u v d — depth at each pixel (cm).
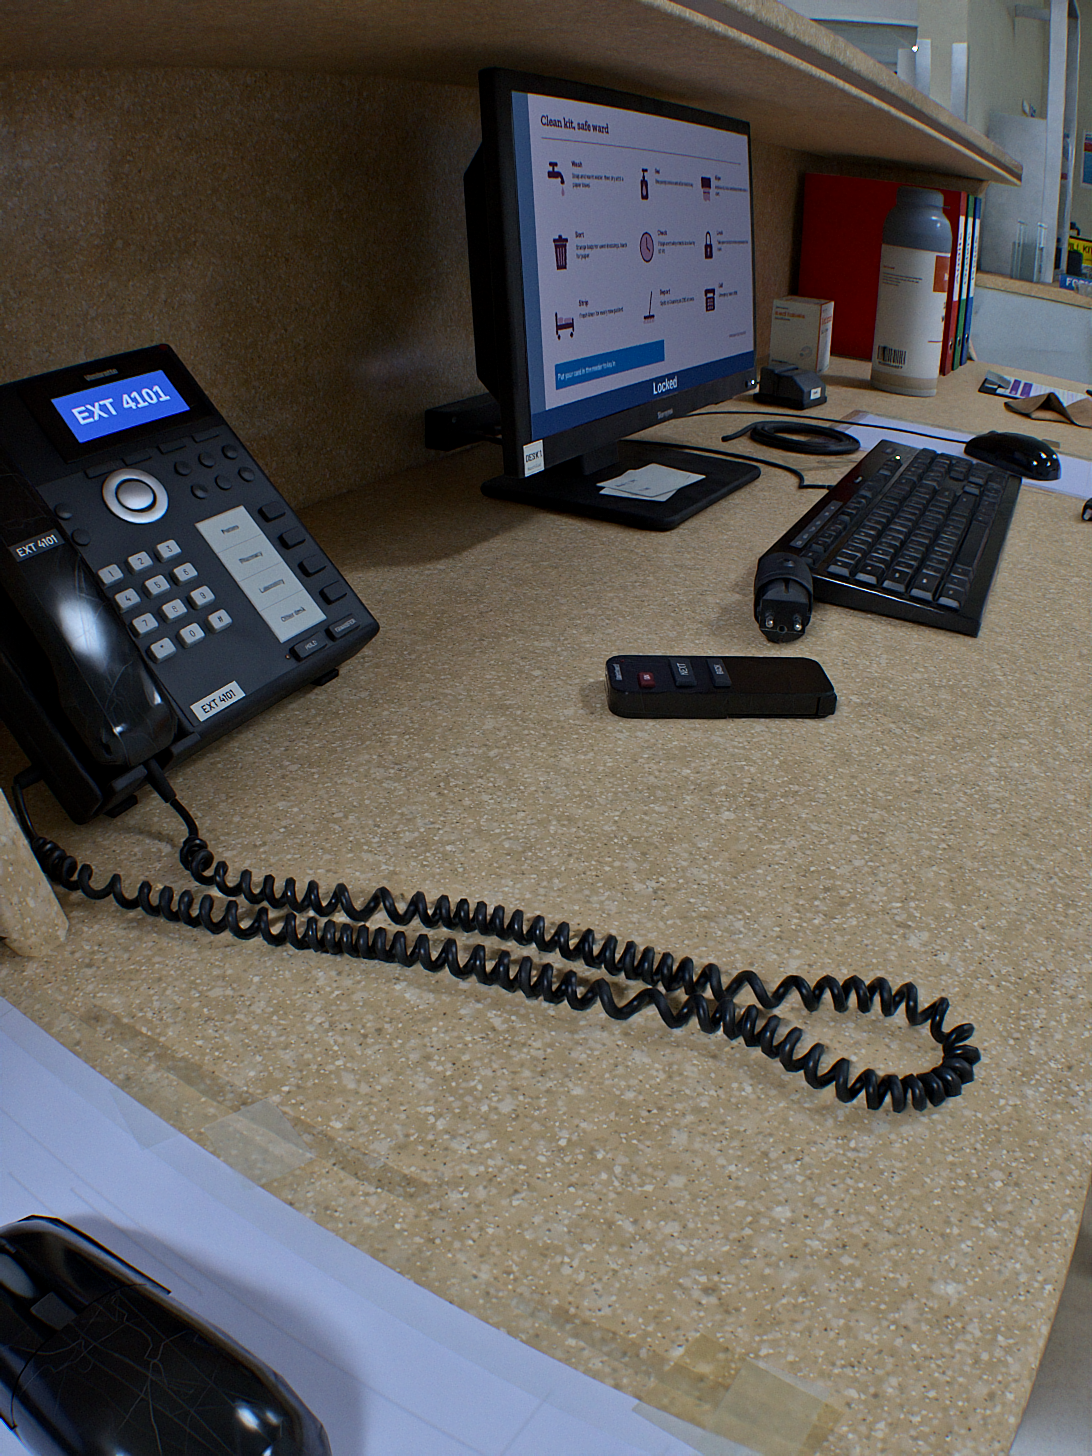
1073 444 122.1
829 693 53.6
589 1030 34.6
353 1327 24.3
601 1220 27.8
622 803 46.9
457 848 43.7
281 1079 32.1
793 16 58.8
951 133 106.1
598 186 71.0
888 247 133.6
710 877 42.2
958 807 46.9
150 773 43.1
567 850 43.7
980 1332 23.7
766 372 126.1
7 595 40.4
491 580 70.6
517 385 67.8
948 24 240.6
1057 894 41.0
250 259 72.2
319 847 43.4
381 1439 21.4
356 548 76.0
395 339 89.3
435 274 91.2
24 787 41.5
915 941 38.6
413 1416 22.1
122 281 63.2
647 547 77.2
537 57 65.2
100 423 49.7
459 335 97.0
